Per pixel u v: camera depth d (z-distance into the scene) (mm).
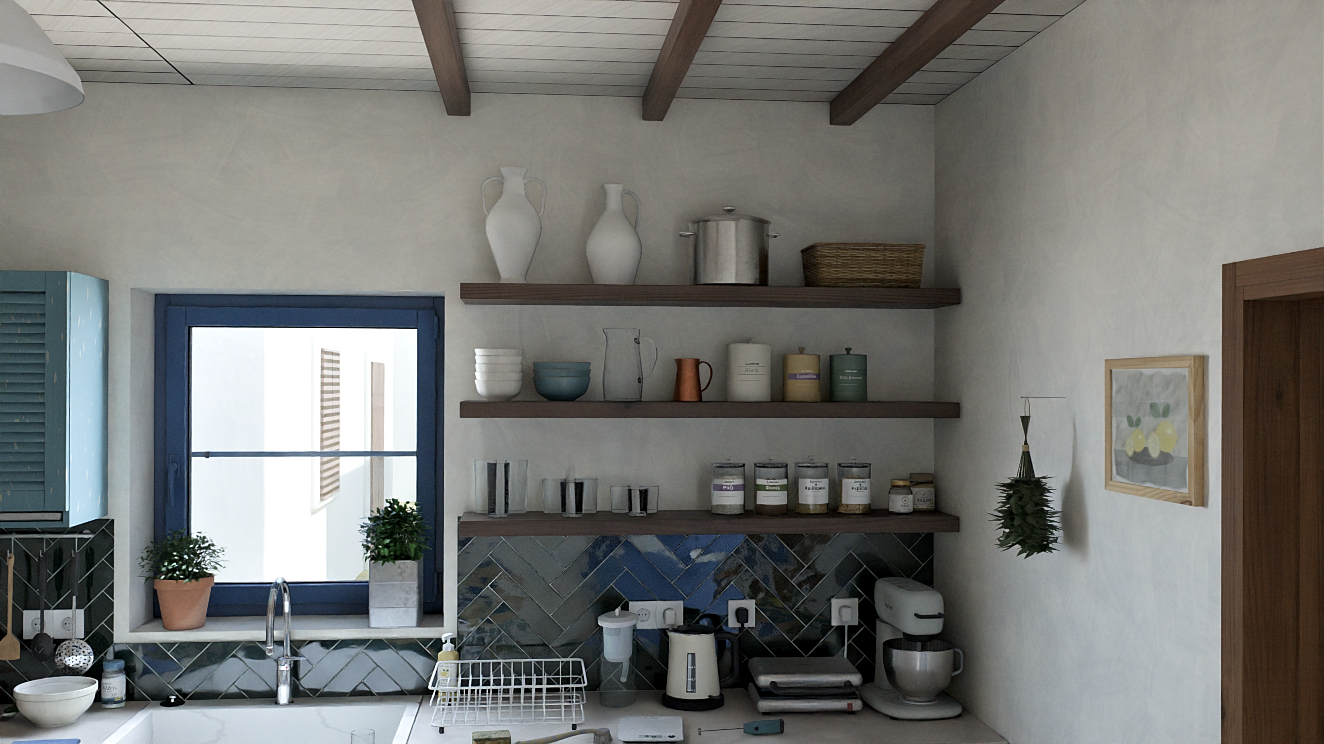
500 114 3701
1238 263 2164
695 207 3761
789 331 3790
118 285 3587
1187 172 2357
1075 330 2840
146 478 3744
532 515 3570
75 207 3575
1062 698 2902
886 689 3612
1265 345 2153
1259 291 2101
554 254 3716
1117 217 2638
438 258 3681
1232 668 2178
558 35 3079
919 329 3832
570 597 3711
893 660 3443
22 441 3254
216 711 3504
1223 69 2235
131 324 3599
